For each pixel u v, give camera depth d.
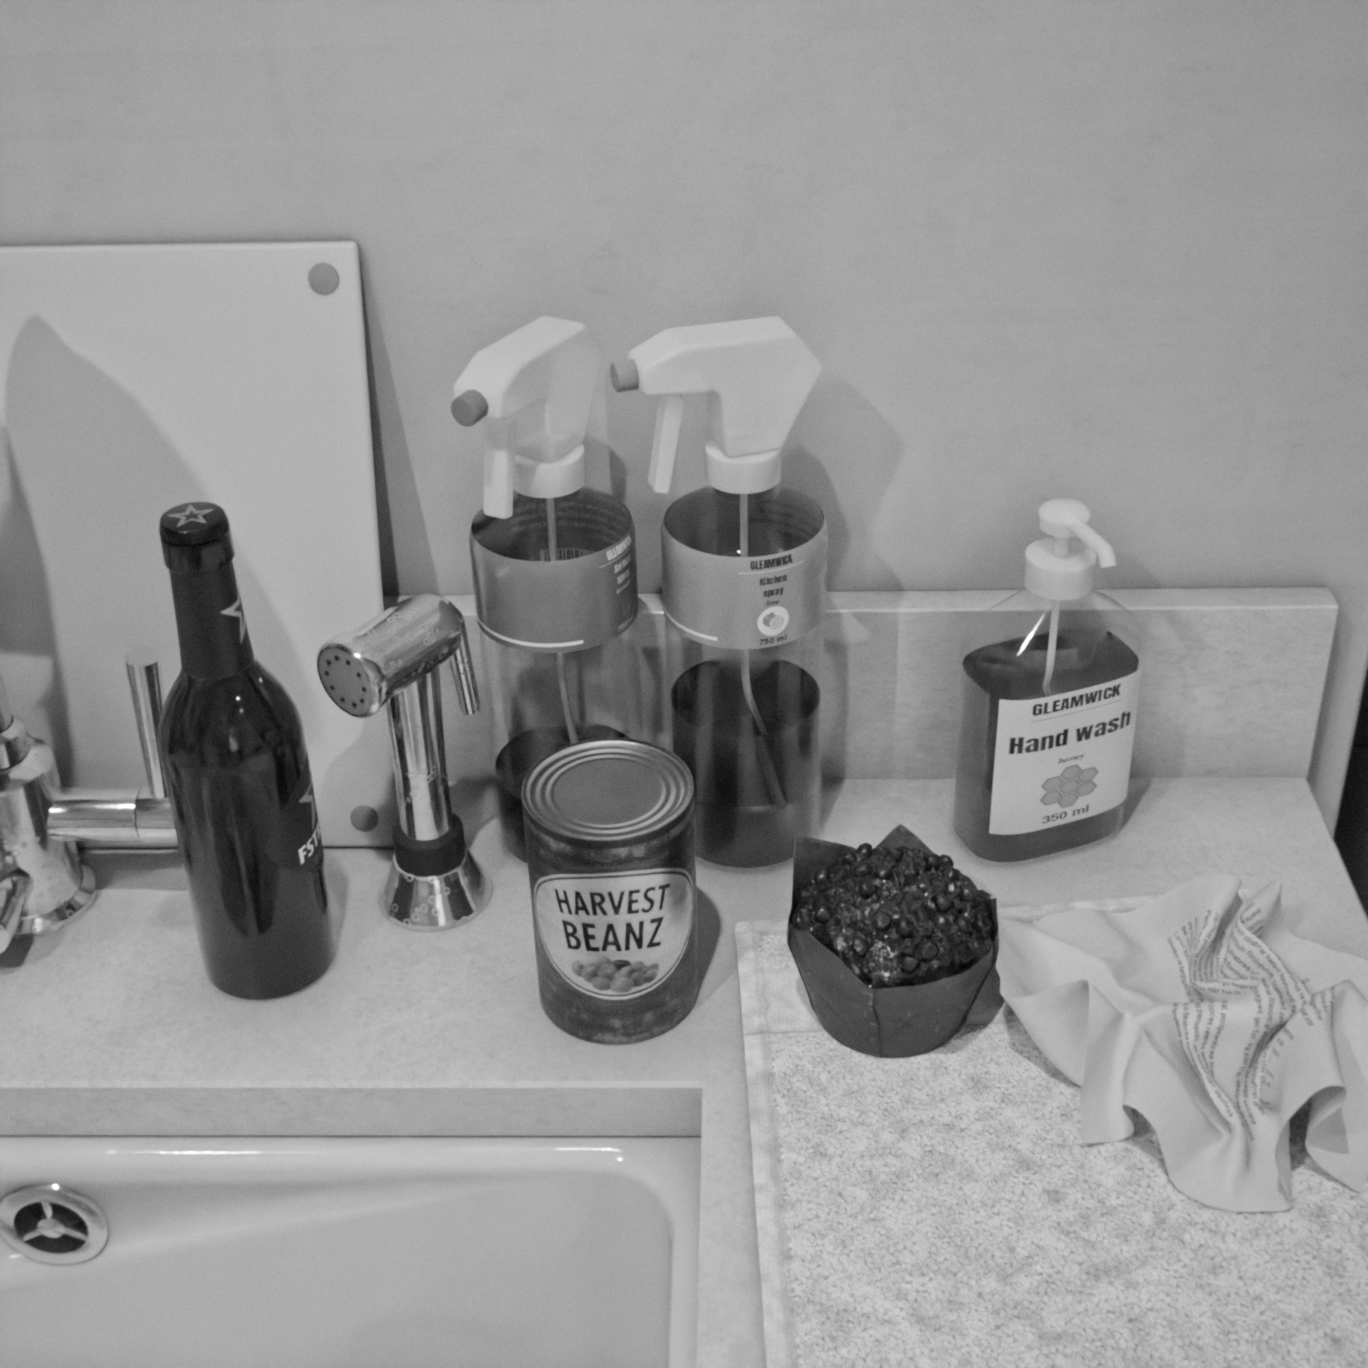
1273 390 0.867
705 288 0.848
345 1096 0.796
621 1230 0.816
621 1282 0.834
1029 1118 0.761
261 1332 0.861
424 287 0.851
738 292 0.849
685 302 0.852
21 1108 0.805
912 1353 0.668
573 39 0.791
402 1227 0.823
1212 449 0.884
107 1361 0.874
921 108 0.803
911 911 0.766
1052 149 0.811
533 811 0.765
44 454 0.869
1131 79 0.794
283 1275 0.841
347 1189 0.811
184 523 0.732
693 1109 0.795
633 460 0.895
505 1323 0.854
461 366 0.871
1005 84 0.796
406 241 0.840
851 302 0.850
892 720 0.946
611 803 0.772
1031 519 0.906
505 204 0.830
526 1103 0.795
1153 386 0.868
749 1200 0.734
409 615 0.810
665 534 0.833
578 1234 0.822
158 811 0.858
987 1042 0.798
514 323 0.859
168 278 0.842
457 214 0.833
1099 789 0.892
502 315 0.857
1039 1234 0.711
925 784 0.961
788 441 0.887
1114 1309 0.681
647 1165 0.796
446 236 0.838
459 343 0.865
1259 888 0.885
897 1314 0.682
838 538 0.914
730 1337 0.680
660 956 0.789
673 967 0.798
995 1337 0.672
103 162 0.824
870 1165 0.742
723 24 0.786
